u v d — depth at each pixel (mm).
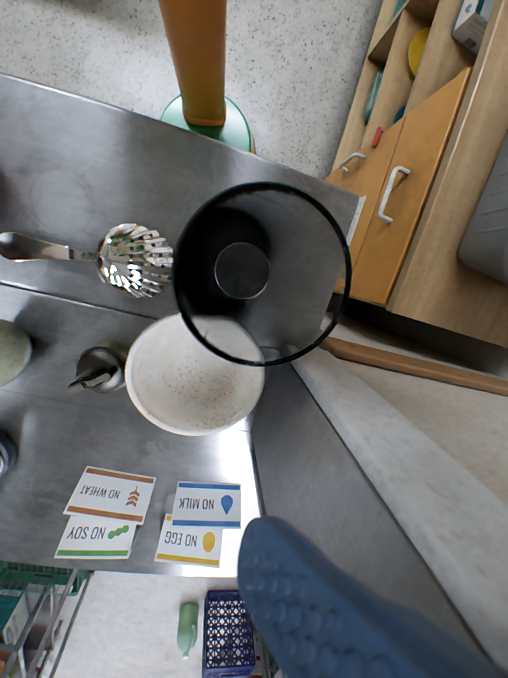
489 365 631
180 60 541
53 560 329
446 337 774
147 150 215
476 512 92
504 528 87
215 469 322
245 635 1550
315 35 931
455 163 408
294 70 958
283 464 196
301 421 184
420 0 656
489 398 345
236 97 958
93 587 1594
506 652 50
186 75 589
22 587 1296
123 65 874
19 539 311
